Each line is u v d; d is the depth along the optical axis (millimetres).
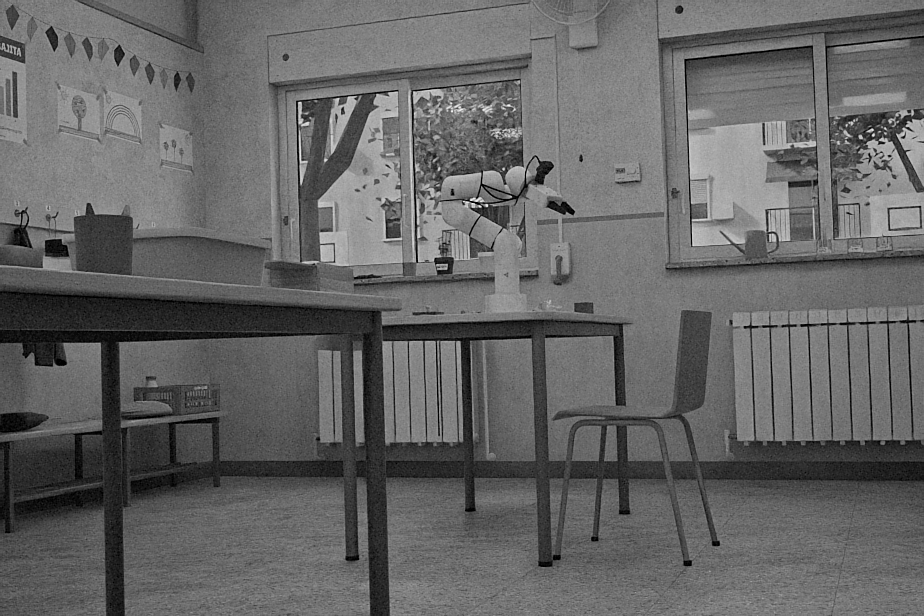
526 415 5771
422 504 4878
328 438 5969
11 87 4981
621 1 5666
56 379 5176
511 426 5794
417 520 4417
